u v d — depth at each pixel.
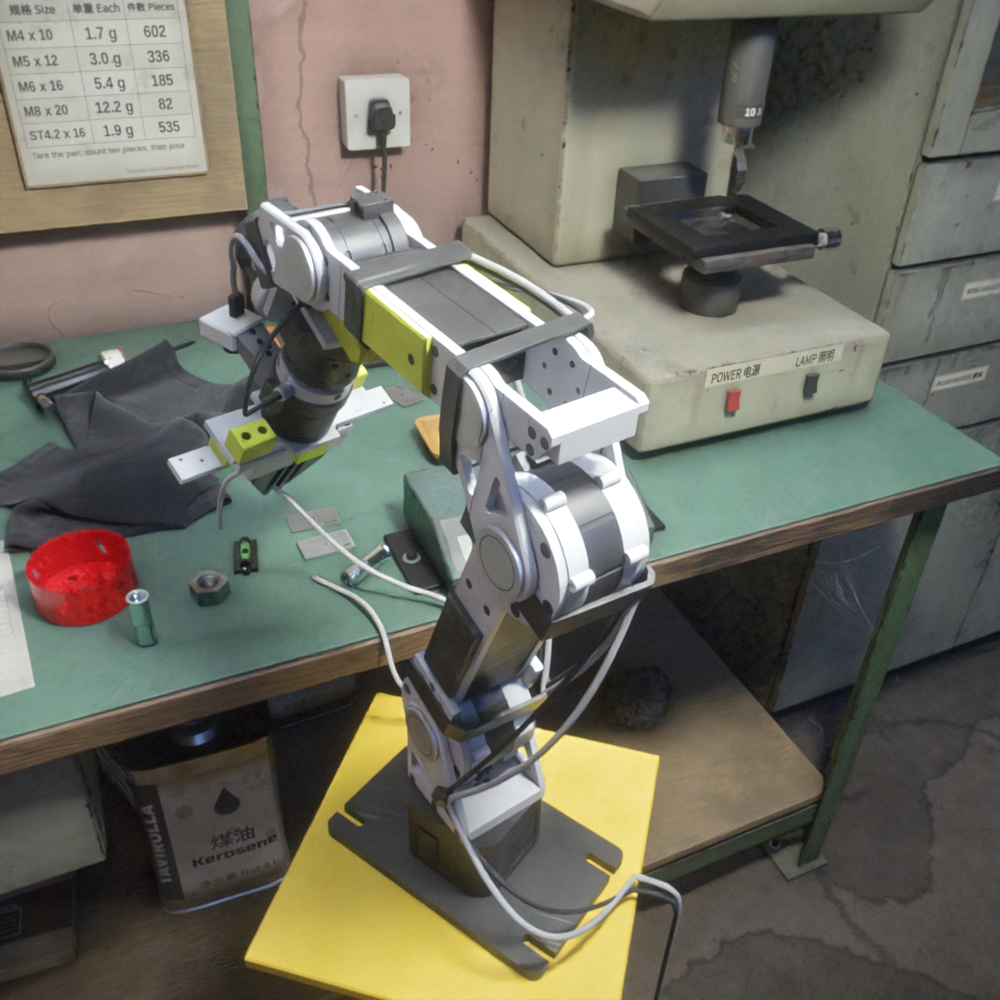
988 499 1.682
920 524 1.186
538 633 0.525
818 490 1.061
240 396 1.100
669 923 1.494
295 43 1.213
